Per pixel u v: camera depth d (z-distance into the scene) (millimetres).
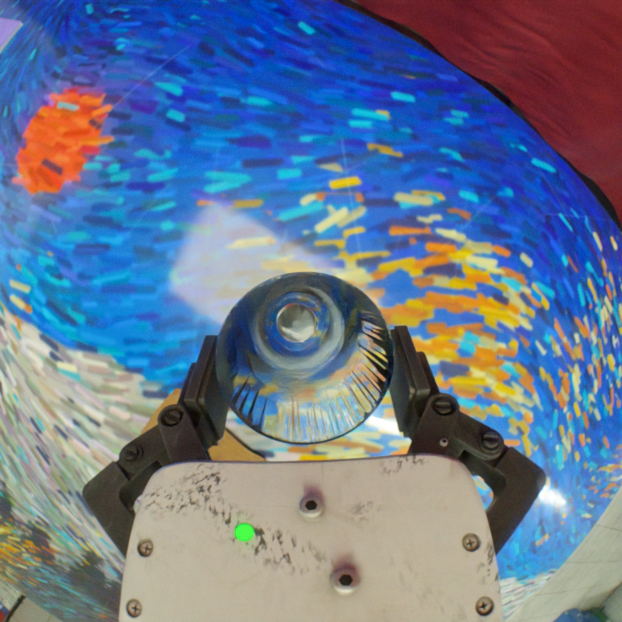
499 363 289
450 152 265
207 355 130
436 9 204
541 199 277
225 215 257
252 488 77
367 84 253
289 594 51
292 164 257
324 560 59
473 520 64
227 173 254
